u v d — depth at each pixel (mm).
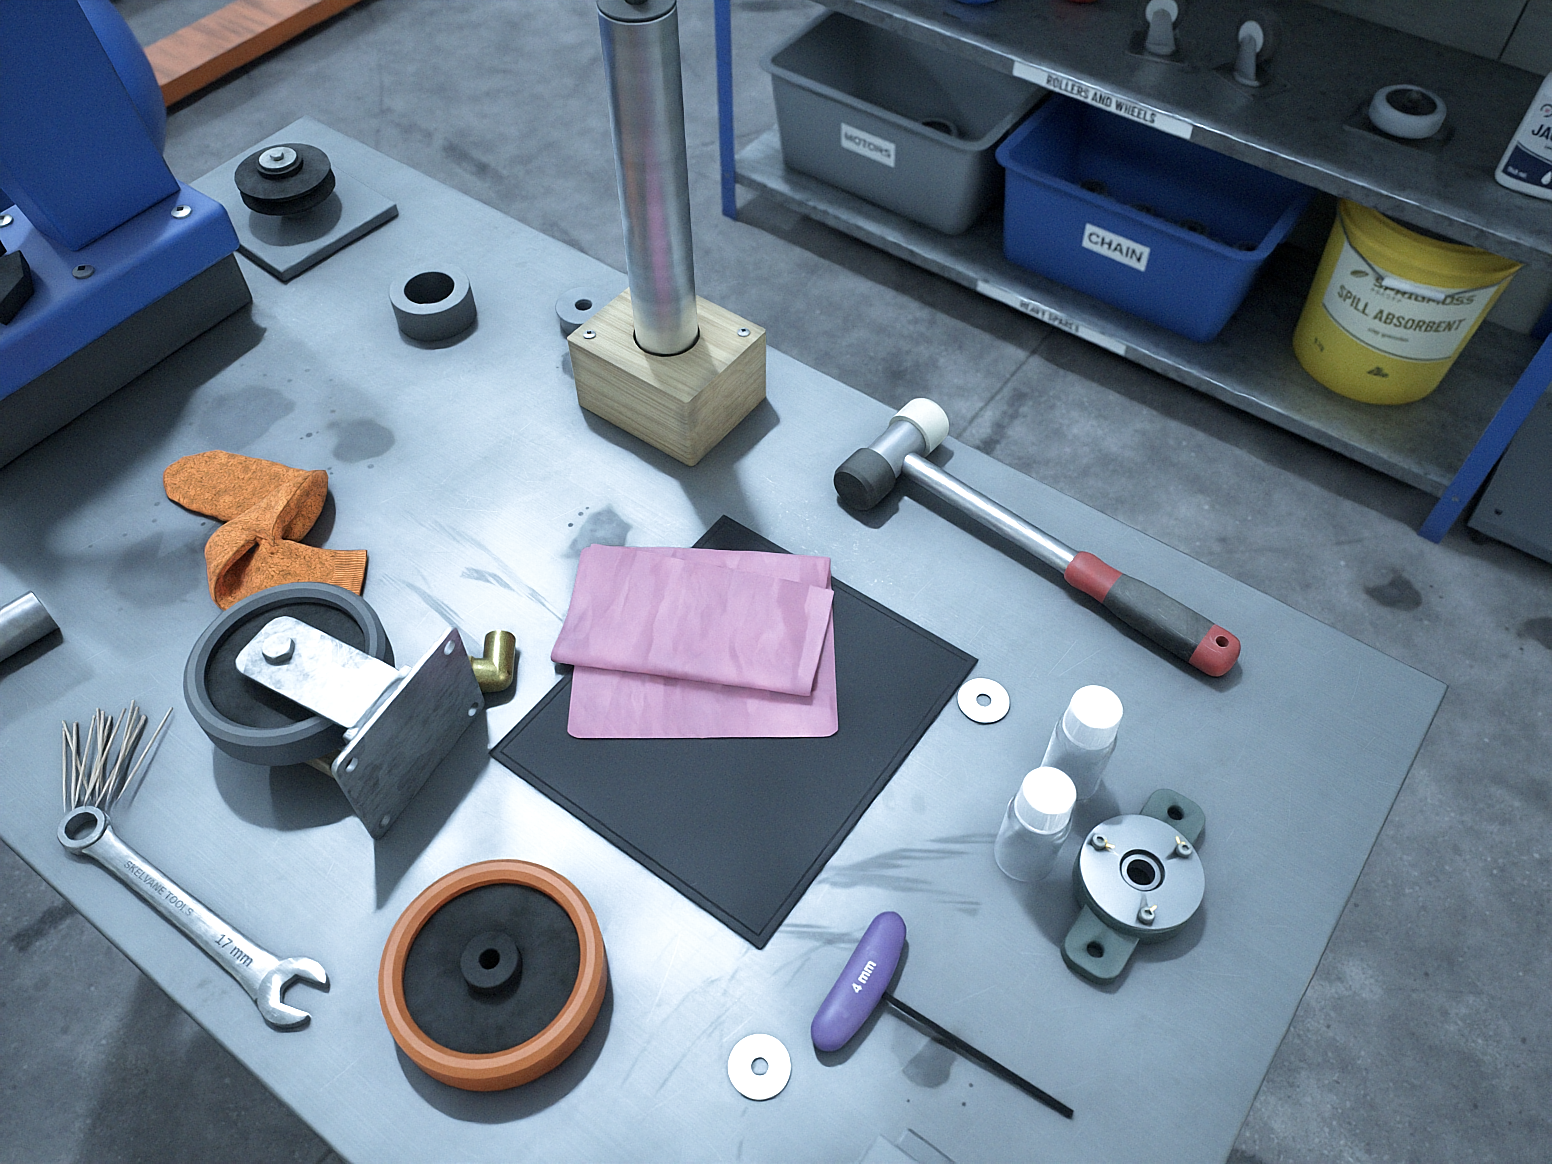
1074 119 2304
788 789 783
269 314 1062
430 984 686
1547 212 1681
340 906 739
